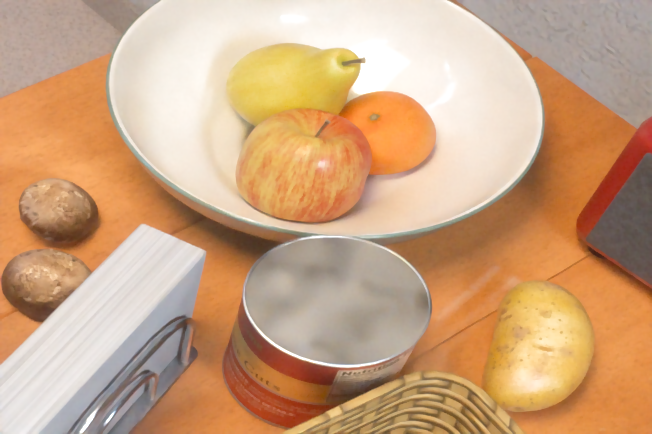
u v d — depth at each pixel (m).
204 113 0.915
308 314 0.744
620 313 0.893
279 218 0.863
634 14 1.248
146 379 0.757
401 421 0.796
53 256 0.822
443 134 0.924
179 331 0.789
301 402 0.774
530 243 0.918
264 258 0.762
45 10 1.960
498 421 0.759
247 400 0.803
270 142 0.833
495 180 0.870
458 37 0.933
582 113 0.996
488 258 0.905
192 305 0.777
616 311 0.894
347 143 0.836
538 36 1.355
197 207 0.810
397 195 0.897
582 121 0.991
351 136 0.845
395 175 0.913
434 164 0.911
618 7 1.257
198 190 0.859
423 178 0.905
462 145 0.914
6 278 0.817
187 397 0.814
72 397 0.668
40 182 0.857
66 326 0.689
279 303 0.746
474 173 0.892
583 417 0.842
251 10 0.937
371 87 0.950
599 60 1.315
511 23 1.372
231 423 0.808
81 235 0.855
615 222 0.858
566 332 0.820
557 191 0.948
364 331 0.742
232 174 0.894
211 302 0.856
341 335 0.739
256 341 0.745
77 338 0.686
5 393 0.663
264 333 0.733
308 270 0.761
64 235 0.846
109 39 1.944
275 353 0.737
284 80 0.868
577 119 0.991
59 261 0.820
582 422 0.840
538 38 1.357
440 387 0.773
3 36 1.920
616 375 0.864
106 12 1.944
